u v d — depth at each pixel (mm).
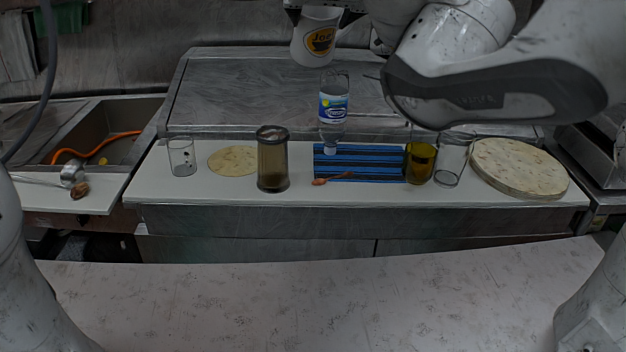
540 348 486
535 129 1101
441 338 513
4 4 1180
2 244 204
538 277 611
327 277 610
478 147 1011
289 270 619
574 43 174
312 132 1056
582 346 451
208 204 818
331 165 933
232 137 1054
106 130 1444
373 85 1163
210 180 865
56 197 845
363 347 502
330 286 594
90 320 497
